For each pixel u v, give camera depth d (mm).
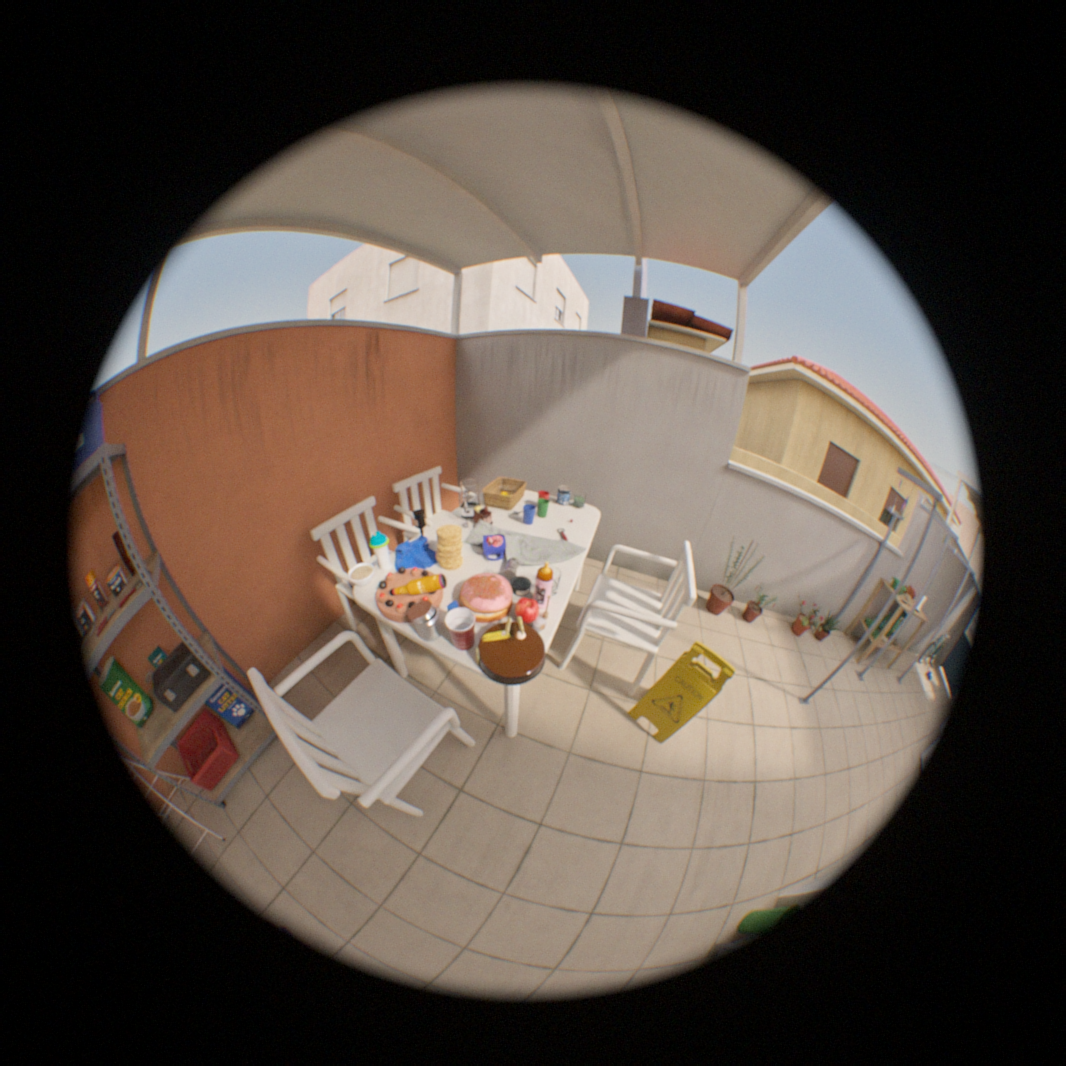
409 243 975
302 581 1249
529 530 1401
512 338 1699
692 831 564
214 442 564
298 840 333
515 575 1039
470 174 373
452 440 2335
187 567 523
